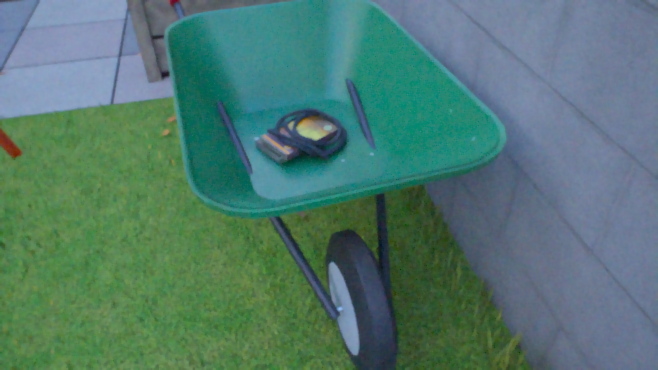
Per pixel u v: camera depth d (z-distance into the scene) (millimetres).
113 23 2802
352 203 1650
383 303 987
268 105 1482
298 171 1255
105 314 1331
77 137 1958
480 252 1366
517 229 1158
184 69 1262
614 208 842
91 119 2031
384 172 1245
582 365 1000
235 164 1233
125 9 2959
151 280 1416
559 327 1057
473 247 1404
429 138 1156
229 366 1213
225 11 1432
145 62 2217
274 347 1251
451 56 1343
